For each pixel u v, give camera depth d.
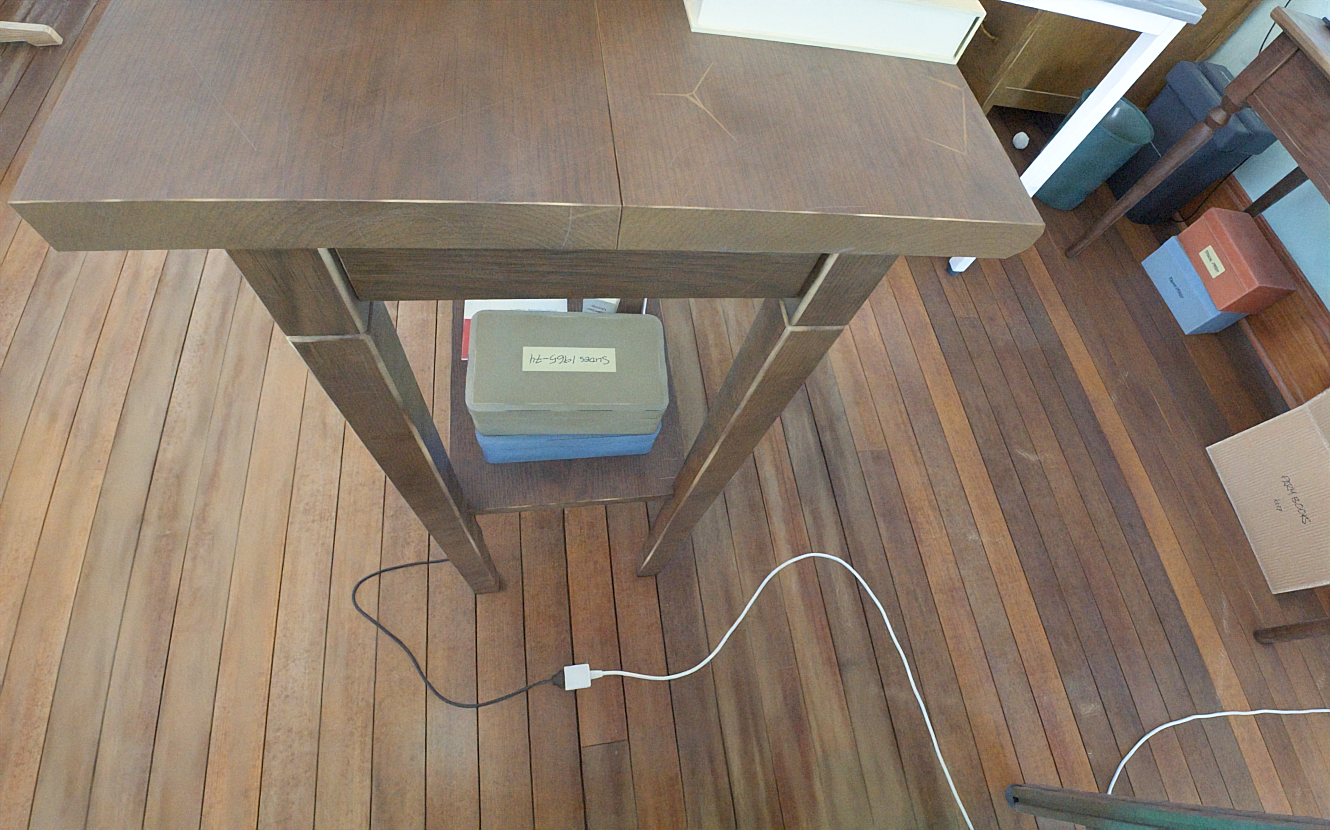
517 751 0.932
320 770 0.867
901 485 1.289
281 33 0.221
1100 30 1.694
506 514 1.098
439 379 1.192
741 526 1.176
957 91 0.293
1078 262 1.762
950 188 0.255
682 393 1.286
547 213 0.211
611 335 0.660
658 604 1.079
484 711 0.948
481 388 0.601
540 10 0.257
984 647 1.159
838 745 1.027
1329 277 1.579
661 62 0.256
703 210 0.221
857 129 0.261
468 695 0.954
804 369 0.429
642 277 0.319
